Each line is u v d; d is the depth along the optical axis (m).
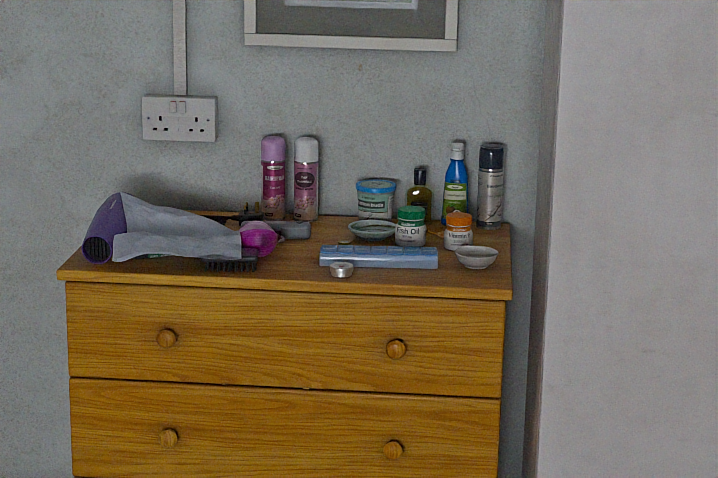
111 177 2.989
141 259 2.621
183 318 2.563
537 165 2.904
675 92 2.243
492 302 2.506
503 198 2.928
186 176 2.974
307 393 2.581
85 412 2.628
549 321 2.359
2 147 2.992
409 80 2.881
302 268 2.586
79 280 2.551
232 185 2.971
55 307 3.076
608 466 2.418
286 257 2.651
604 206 2.300
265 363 2.572
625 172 2.283
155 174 2.979
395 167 2.931
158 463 2.643
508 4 2.824
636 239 2.310
